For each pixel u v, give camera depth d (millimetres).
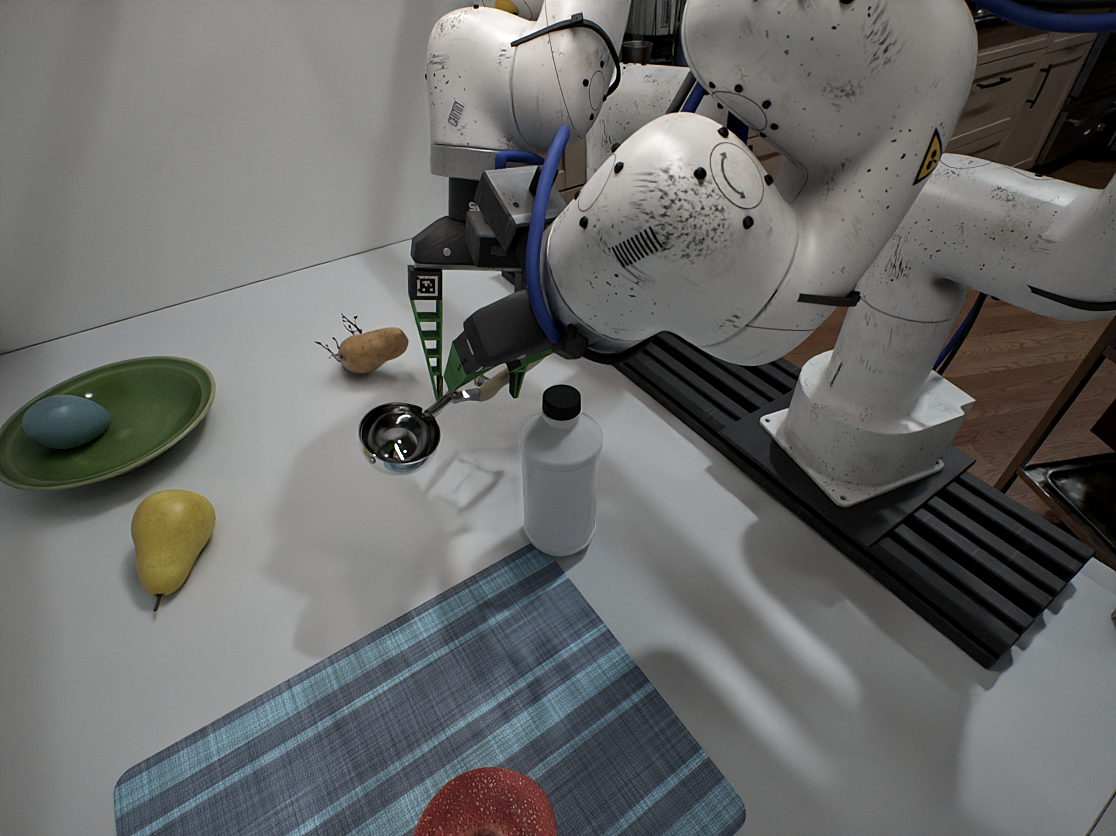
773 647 479
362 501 601
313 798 400
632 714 439
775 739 426
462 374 372
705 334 257
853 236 237
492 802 374
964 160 397
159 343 822
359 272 970
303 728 434
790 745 423
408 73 910
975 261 386
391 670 467
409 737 429
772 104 229
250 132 834
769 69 216
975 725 431
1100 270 325
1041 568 485
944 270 412
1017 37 2359
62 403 612
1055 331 2195
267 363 783
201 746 426
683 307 243
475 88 374
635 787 403
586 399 718
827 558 542
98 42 695
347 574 536
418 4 866
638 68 626
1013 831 381
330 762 417
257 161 858
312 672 466
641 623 496
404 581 530
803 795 399
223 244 893
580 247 247
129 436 660
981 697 446
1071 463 1420
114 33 699
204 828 388
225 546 561
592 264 243
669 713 439
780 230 234
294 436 675
